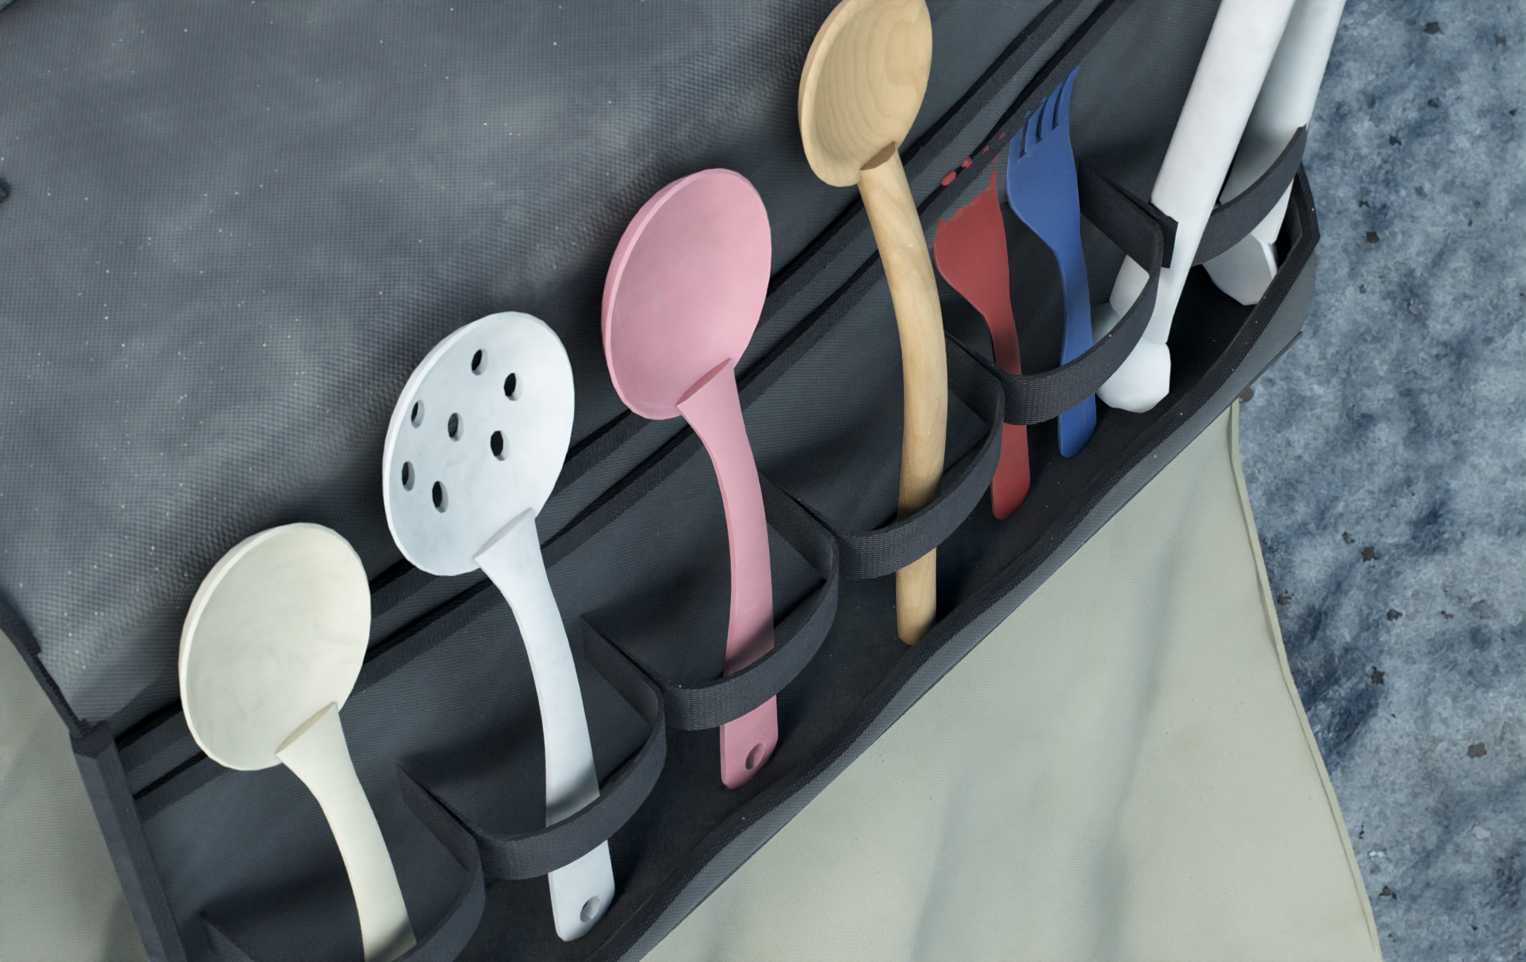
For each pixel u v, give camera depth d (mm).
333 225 960
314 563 941
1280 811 1529
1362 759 1857
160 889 988
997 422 1143
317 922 1104
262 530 930
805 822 1359
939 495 1154
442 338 952
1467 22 2104
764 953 1379
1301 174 1244
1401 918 1810
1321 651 1890
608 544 1094
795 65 1000
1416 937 1804
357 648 967
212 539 922
